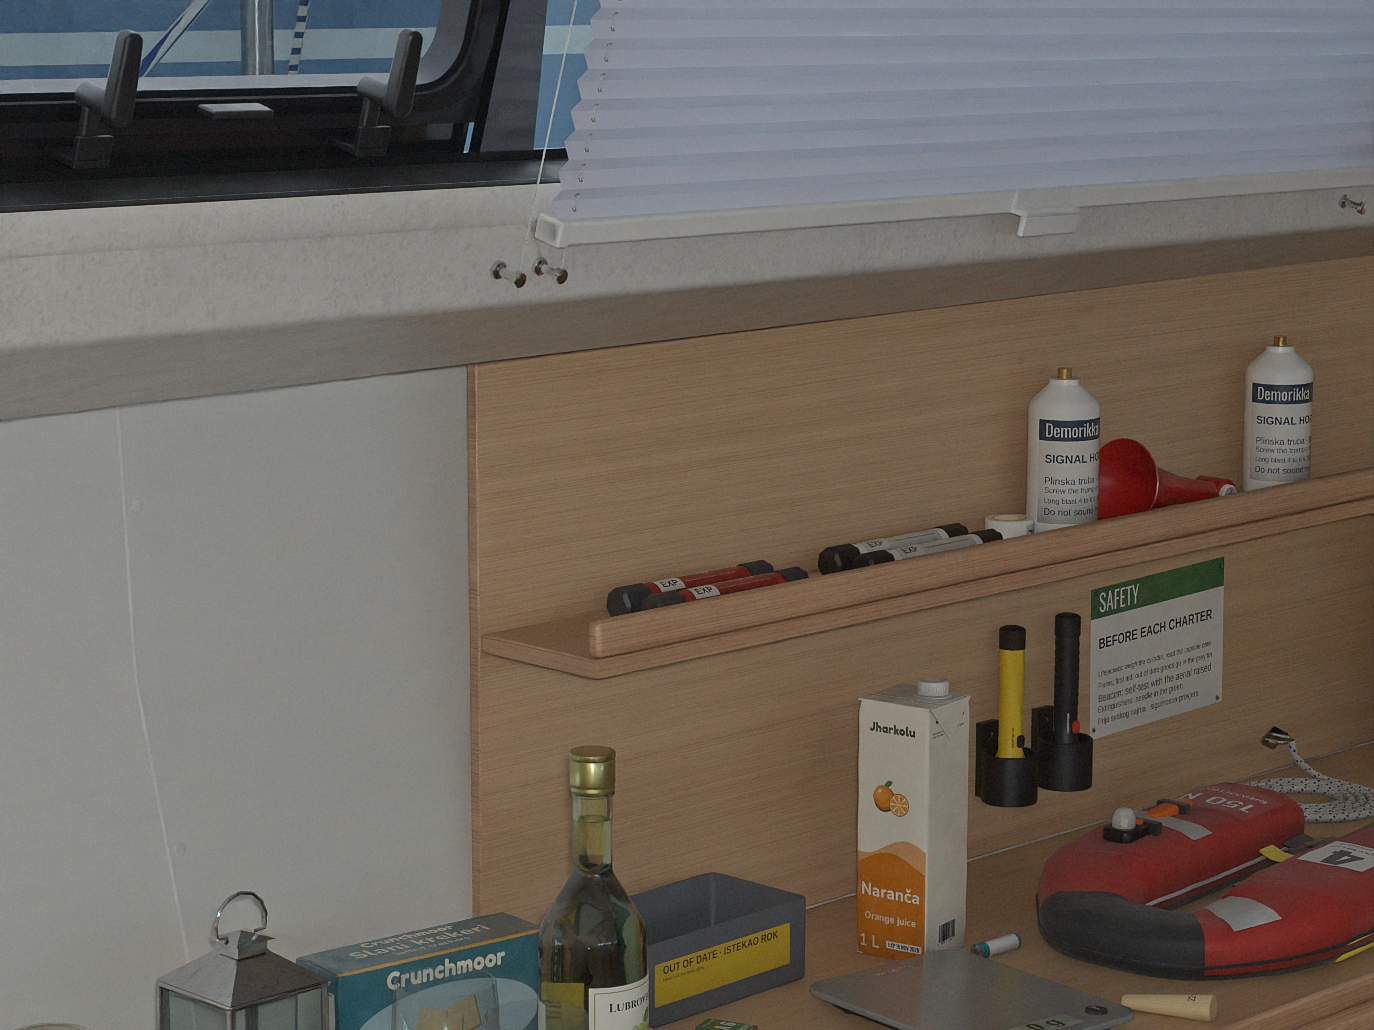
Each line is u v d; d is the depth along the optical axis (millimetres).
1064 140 2656
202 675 2657
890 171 2498
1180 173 2798
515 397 2736
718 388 2897
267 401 2687
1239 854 3101
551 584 2790
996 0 2521
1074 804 3313
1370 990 2796
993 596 3188
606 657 2659
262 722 2689
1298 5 2833
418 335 2348
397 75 2113
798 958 2847
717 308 2600
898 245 2582
